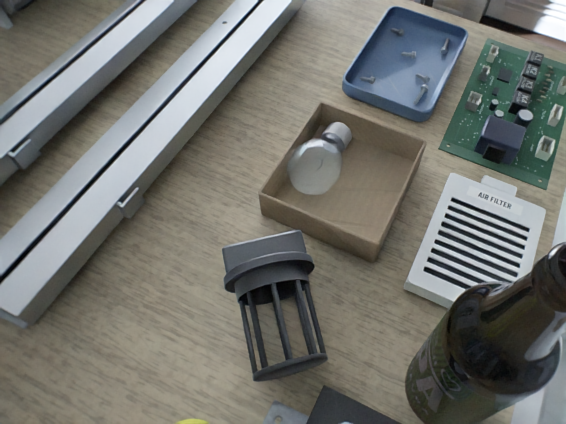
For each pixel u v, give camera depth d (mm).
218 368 356
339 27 578
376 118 502
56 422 330
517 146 458
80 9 564
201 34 555
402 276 406
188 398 344
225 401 344
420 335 380
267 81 521
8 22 534
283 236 372
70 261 361
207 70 476
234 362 359
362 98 504
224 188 442
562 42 1846
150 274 392
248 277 338
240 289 341
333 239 406
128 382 347
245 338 369
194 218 423
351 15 592
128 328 368
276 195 438
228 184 445
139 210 424
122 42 490
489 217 423
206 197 436
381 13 598
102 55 478
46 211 414
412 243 424
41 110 435
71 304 375
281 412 341
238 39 504
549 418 329
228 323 375
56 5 565
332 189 446
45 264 356
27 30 539
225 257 361
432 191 456
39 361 350
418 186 458
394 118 504
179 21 564
